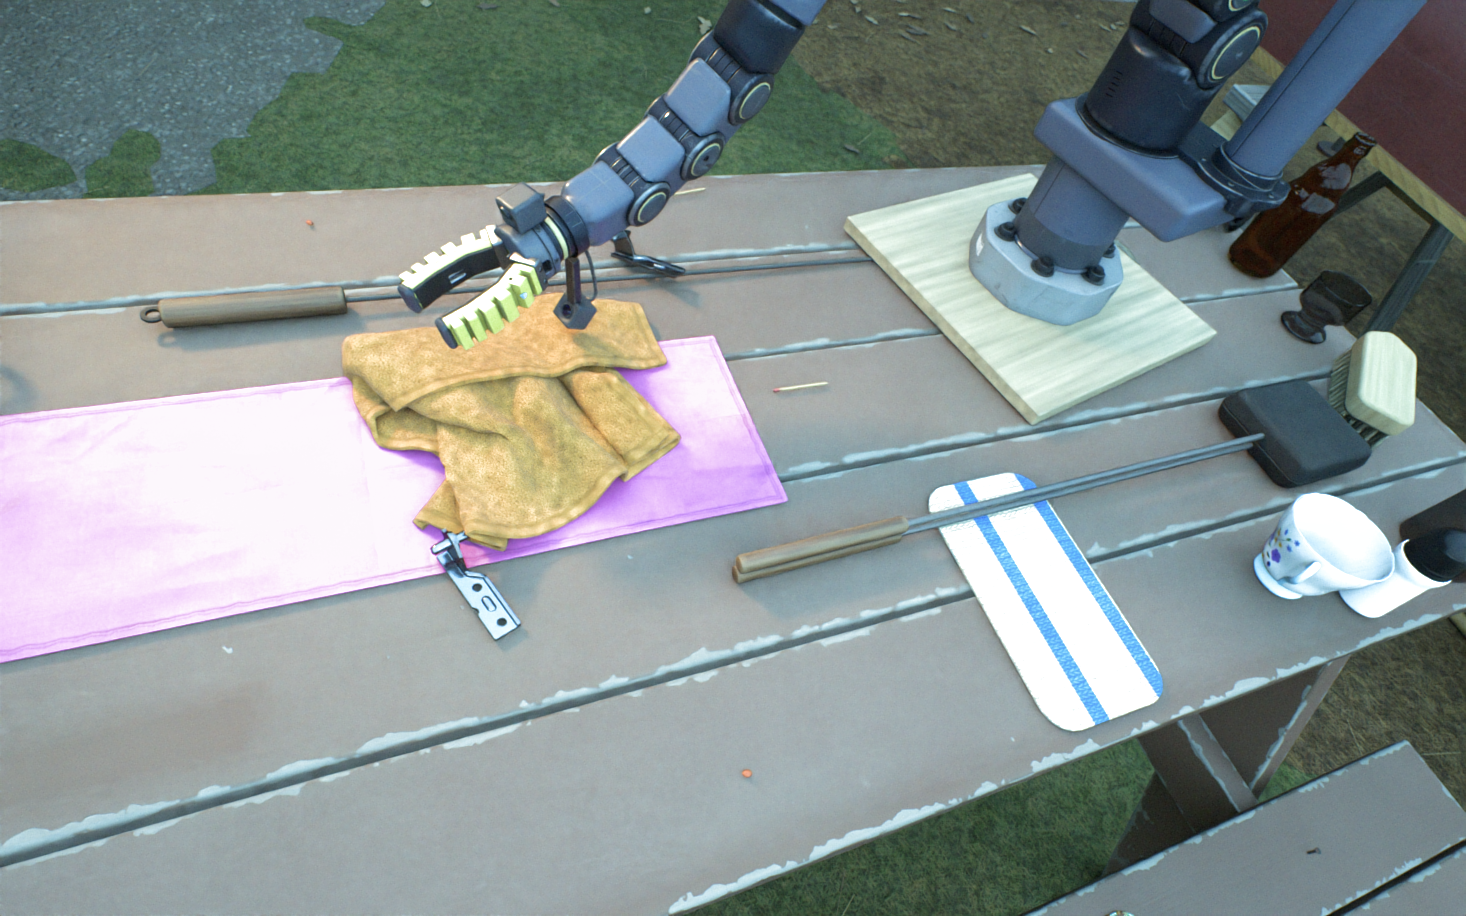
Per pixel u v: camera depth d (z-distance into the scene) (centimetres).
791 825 50.5
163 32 207.8
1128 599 66.9
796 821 50.8
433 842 45.9
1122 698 60.4
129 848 42.9
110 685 47.4
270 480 56.9
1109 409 80.9
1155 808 111.4
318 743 47.8
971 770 55.1
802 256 85.6
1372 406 81.5
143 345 62.0
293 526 55.2
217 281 67.3
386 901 43.8
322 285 69.6
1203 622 67.0
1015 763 56.1
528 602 55.9
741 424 69.1
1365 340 88.8
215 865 43.2
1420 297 260.6
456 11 244.1
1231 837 88.6
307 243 72.0
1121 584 67.7
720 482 64.9
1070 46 325.9
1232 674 64.5
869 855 121.8
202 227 70.6
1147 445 78.9
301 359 64.3
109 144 179.3
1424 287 265.1
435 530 57.2
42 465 54.2
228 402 60.0
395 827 46.0
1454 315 258.0
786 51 55.7
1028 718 58.4
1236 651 65.9
